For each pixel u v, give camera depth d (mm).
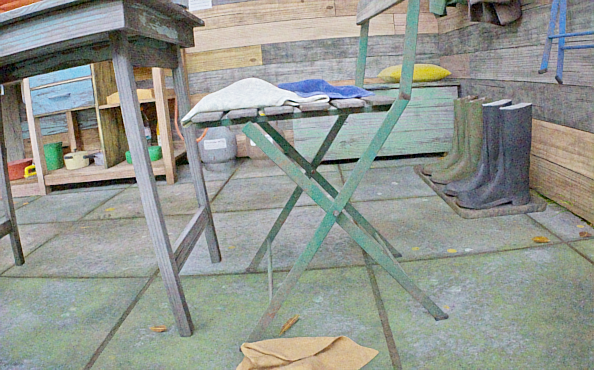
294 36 2696
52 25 664
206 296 1062
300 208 1730
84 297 1077
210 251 1255
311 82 857
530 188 1687
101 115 2327
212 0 2647
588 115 1144
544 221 1319
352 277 1102
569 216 1331
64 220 1837
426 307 850
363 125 2398
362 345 808
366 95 834
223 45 2720
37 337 870
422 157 2501
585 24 1073
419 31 2661
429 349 765
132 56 789
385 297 981
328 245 1329
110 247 1452
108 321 951
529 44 1468
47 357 793
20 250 1314
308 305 983
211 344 851
